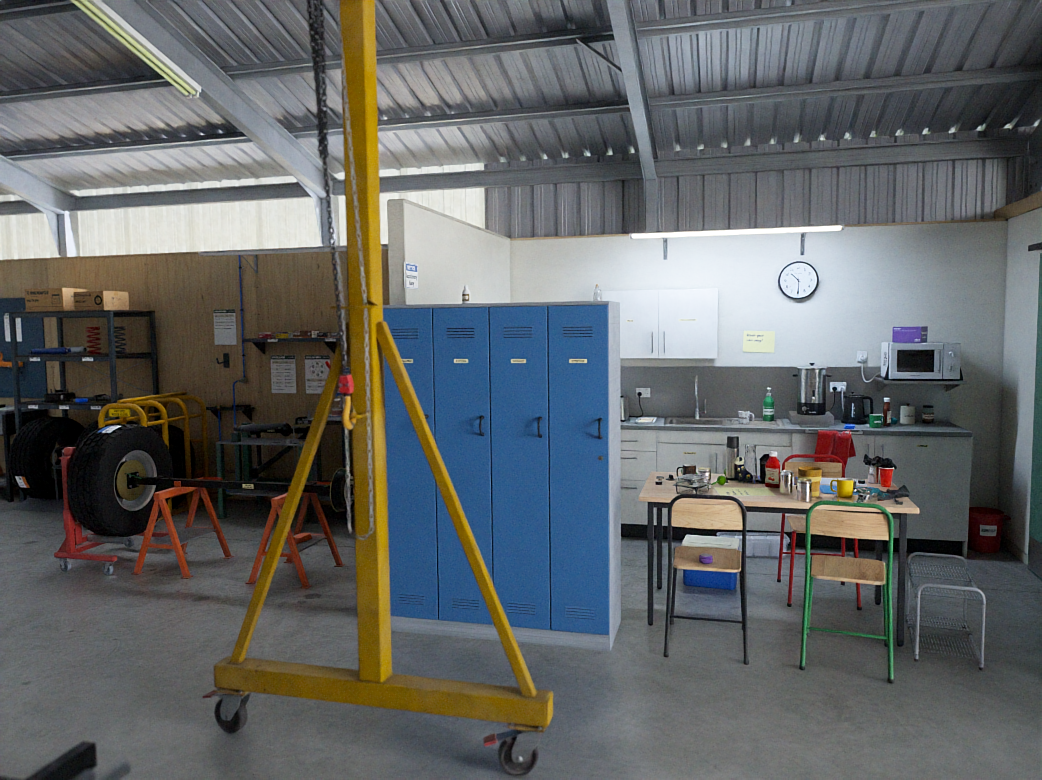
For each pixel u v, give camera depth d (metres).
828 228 5.614
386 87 6.039
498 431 4.155
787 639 4.241
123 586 5.250
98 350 8.062
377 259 3.017
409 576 4.352
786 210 6.532
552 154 6.917
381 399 3.063
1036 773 2.969
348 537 6.389
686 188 6.721
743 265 6.395
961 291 6.007
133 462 5.765
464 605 4.282
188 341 7.781
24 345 8.276
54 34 5.546
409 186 7.346
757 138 6.447
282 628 4.486
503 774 3.007
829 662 3.950
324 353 7.414
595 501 4.052
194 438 7.852
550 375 4.059
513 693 2.996
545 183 6.971
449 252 5.380
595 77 5.706
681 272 6.524
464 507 4.237
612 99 5.984
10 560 5.874
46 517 7.198
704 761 3.078
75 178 8.011
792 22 4.862
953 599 4.809
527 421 4.110
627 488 6.196
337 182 7.527
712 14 4.938
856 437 5.738
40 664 4.046
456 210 7.255
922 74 5.444
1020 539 5.592
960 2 4.617
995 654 4.019
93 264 7.994
